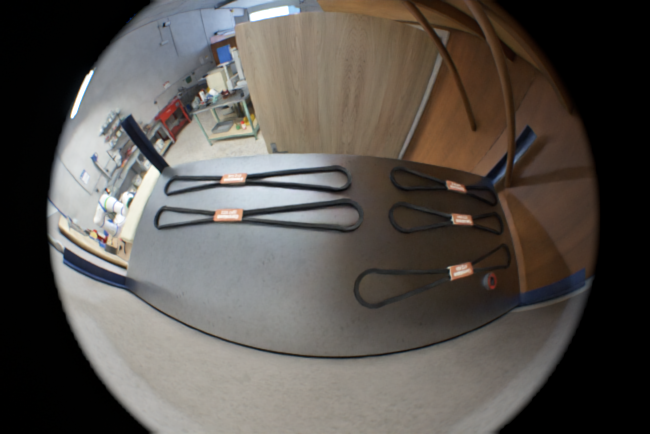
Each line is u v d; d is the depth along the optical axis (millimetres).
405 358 192
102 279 140
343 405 91
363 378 147
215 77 2031
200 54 2970
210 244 303
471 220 316
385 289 269
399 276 279
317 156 407
